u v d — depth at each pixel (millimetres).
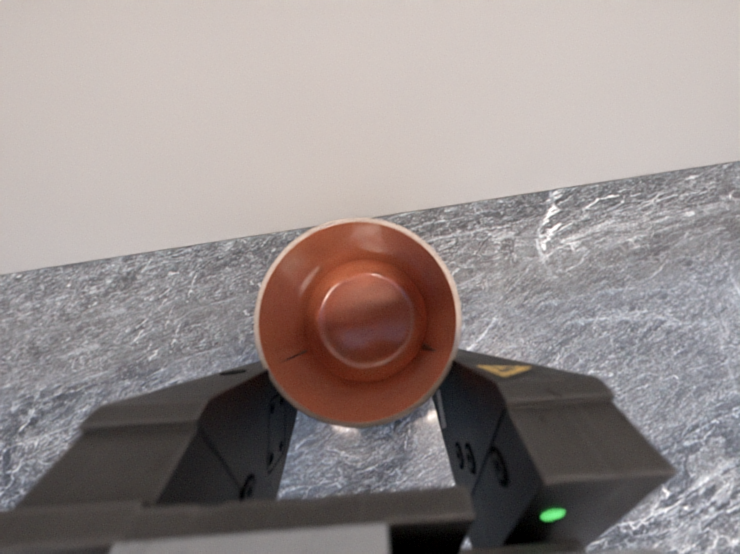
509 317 174
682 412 163
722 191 190
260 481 82
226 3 58
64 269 182
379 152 117
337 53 72
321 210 164
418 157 125
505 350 170
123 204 124
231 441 67
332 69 76
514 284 178
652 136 141
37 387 168
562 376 62
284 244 184
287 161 113
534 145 131
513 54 81
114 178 106
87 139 86
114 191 114
